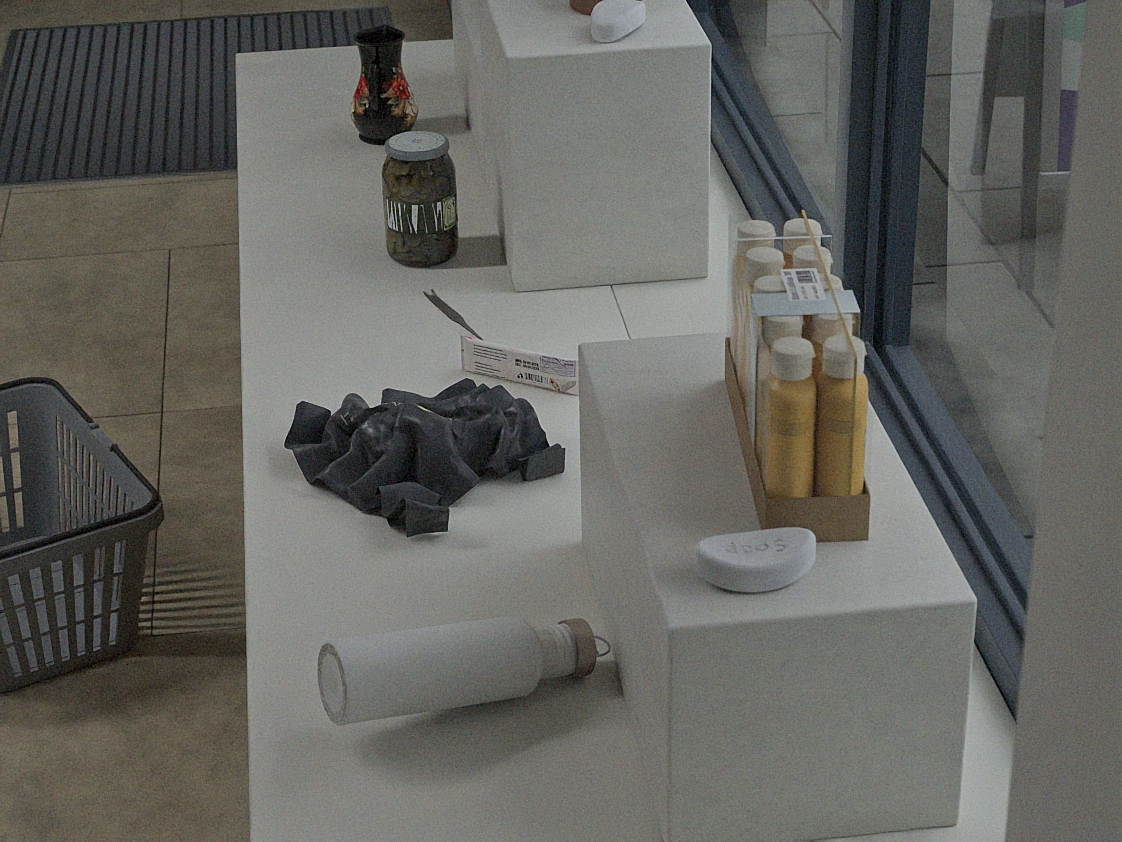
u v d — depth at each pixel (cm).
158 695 276.0
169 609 292.9
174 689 277.1
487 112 282.8
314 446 229.0
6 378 351.9
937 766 174.9
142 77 470.7
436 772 185.9
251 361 252.7
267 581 212.3
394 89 306.4
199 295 377.1
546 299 265.2
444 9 507.6
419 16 503.5
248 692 196.7
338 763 187.3
